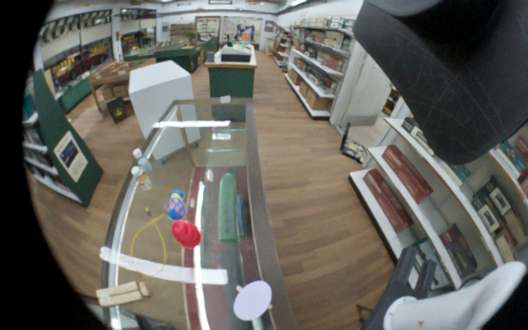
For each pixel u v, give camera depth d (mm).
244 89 2010
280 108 2920
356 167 1977
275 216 1262
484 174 548
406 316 103
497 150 390
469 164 693
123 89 1839
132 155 1280
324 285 798
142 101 920
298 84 3791
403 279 223
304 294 728
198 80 3437
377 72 2260
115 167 1044
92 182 675
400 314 120
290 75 4113
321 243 1108
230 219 479
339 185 1684
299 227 1211
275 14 7700
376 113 2893
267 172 1662
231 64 1729
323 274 877
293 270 887
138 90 851
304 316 573
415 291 177
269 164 1763
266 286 206
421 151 937
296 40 4612
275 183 1564
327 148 2203
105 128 1382
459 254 450
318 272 890
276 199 1411
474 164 649
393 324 108
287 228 1186
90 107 1565
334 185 1674
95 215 520
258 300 177
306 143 2210
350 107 2551
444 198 870
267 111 2740
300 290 754
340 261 977
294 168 1786
